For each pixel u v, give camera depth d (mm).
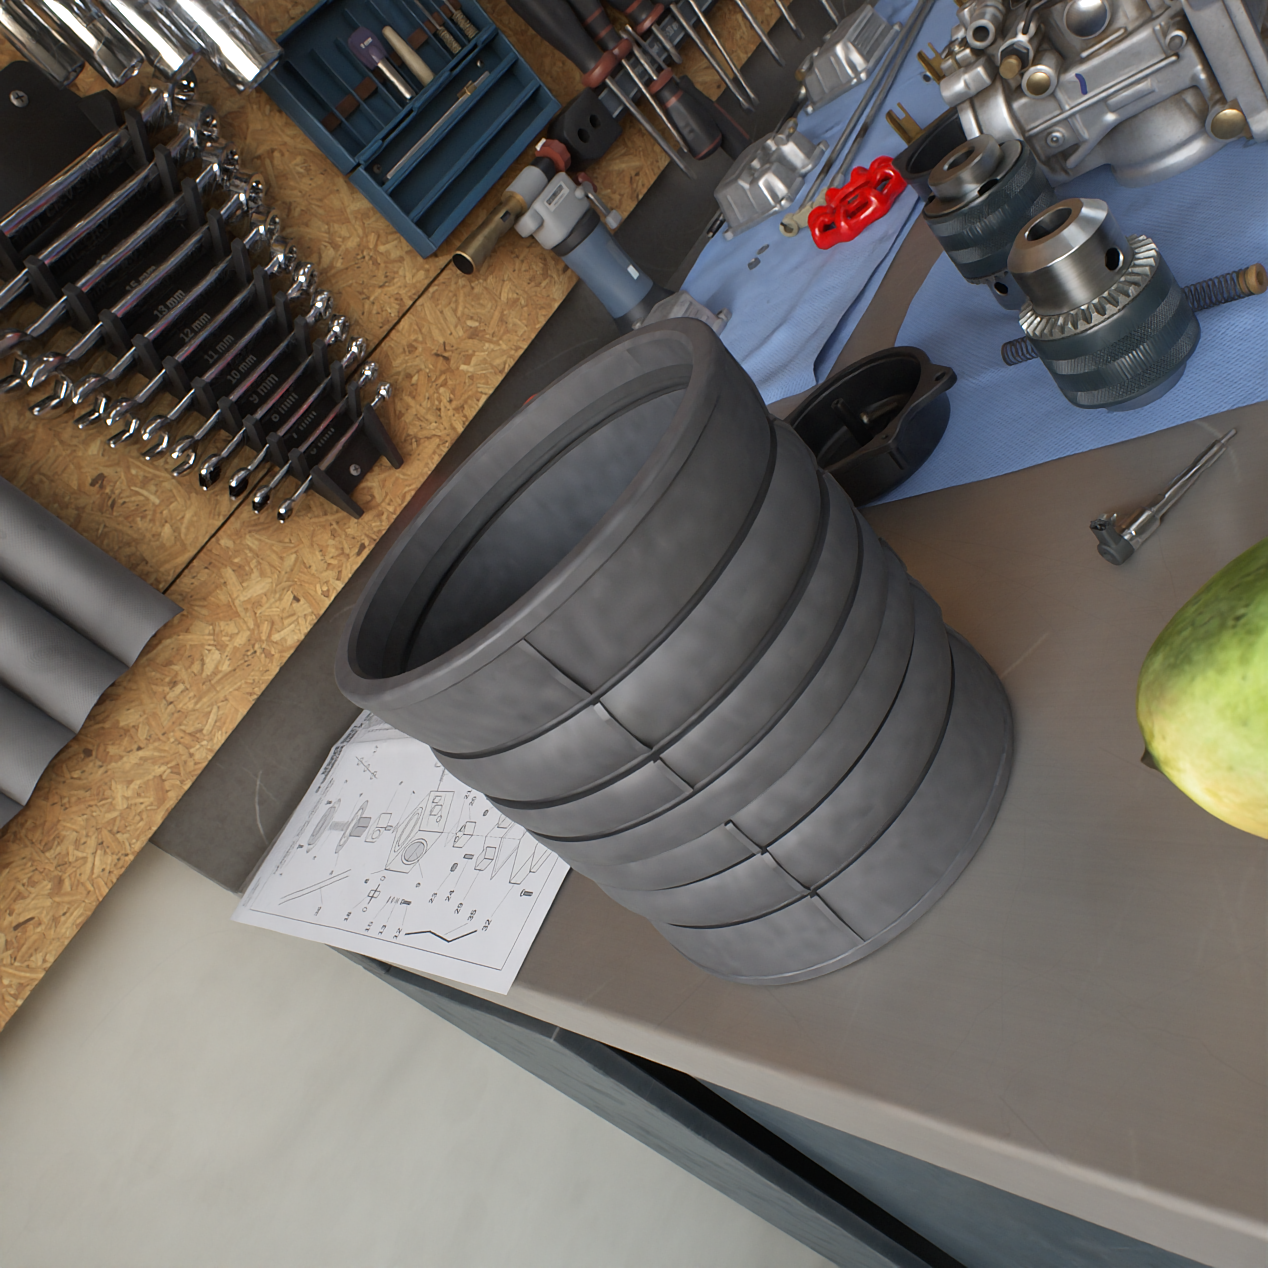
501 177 709
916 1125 228
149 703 545
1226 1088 190
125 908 562
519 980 354
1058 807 254
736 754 231
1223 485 287
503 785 239
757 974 276
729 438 220
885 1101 234
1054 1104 208
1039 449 353
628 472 314
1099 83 394
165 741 548
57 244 511
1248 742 176
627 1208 742
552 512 320
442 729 229
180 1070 572
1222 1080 191
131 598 515
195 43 518
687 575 214
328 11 638
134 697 541
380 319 645
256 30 534
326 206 629
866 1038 248
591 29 736
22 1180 523
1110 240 301
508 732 225
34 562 487
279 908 522
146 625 521
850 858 252
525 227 690
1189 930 213
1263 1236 173
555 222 693
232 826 580
